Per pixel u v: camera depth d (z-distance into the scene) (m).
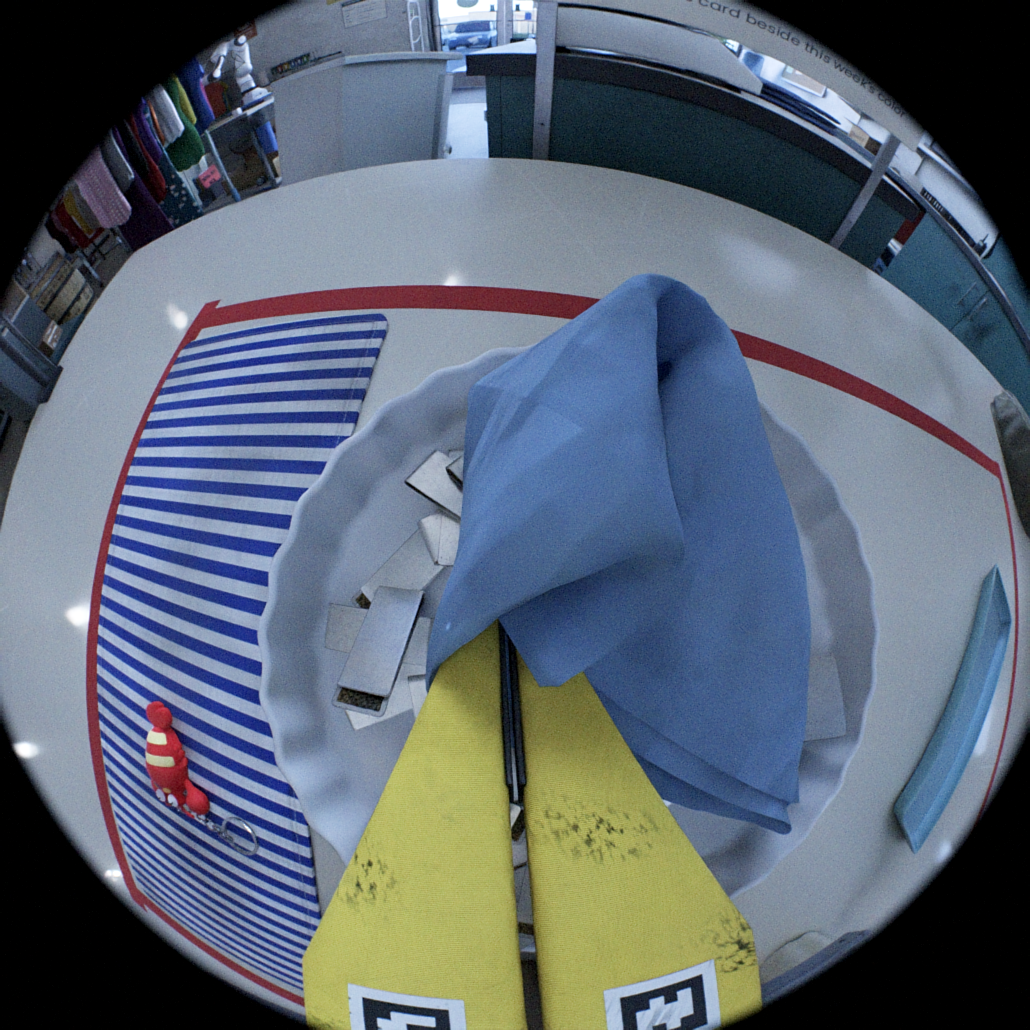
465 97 2.458
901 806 0.099
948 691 0.131
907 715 0.132
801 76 0.985
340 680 0.114
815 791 0.104
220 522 0.168
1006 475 0.195
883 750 0.127
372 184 0.285
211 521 0.168
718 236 0.257
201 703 0.137
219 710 0.137
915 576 0.162
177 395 0.196
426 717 0.066
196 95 0.462
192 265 0.263
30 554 0.155
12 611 0.130
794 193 0.330
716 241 0.253
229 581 0.158
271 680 0.116
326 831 0.097
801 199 0.334
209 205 1.519
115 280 0.297
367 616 0.138
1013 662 0.120
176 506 0.170
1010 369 0.410
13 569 0.146
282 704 0.118
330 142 0.662
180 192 0.834
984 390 0.243
